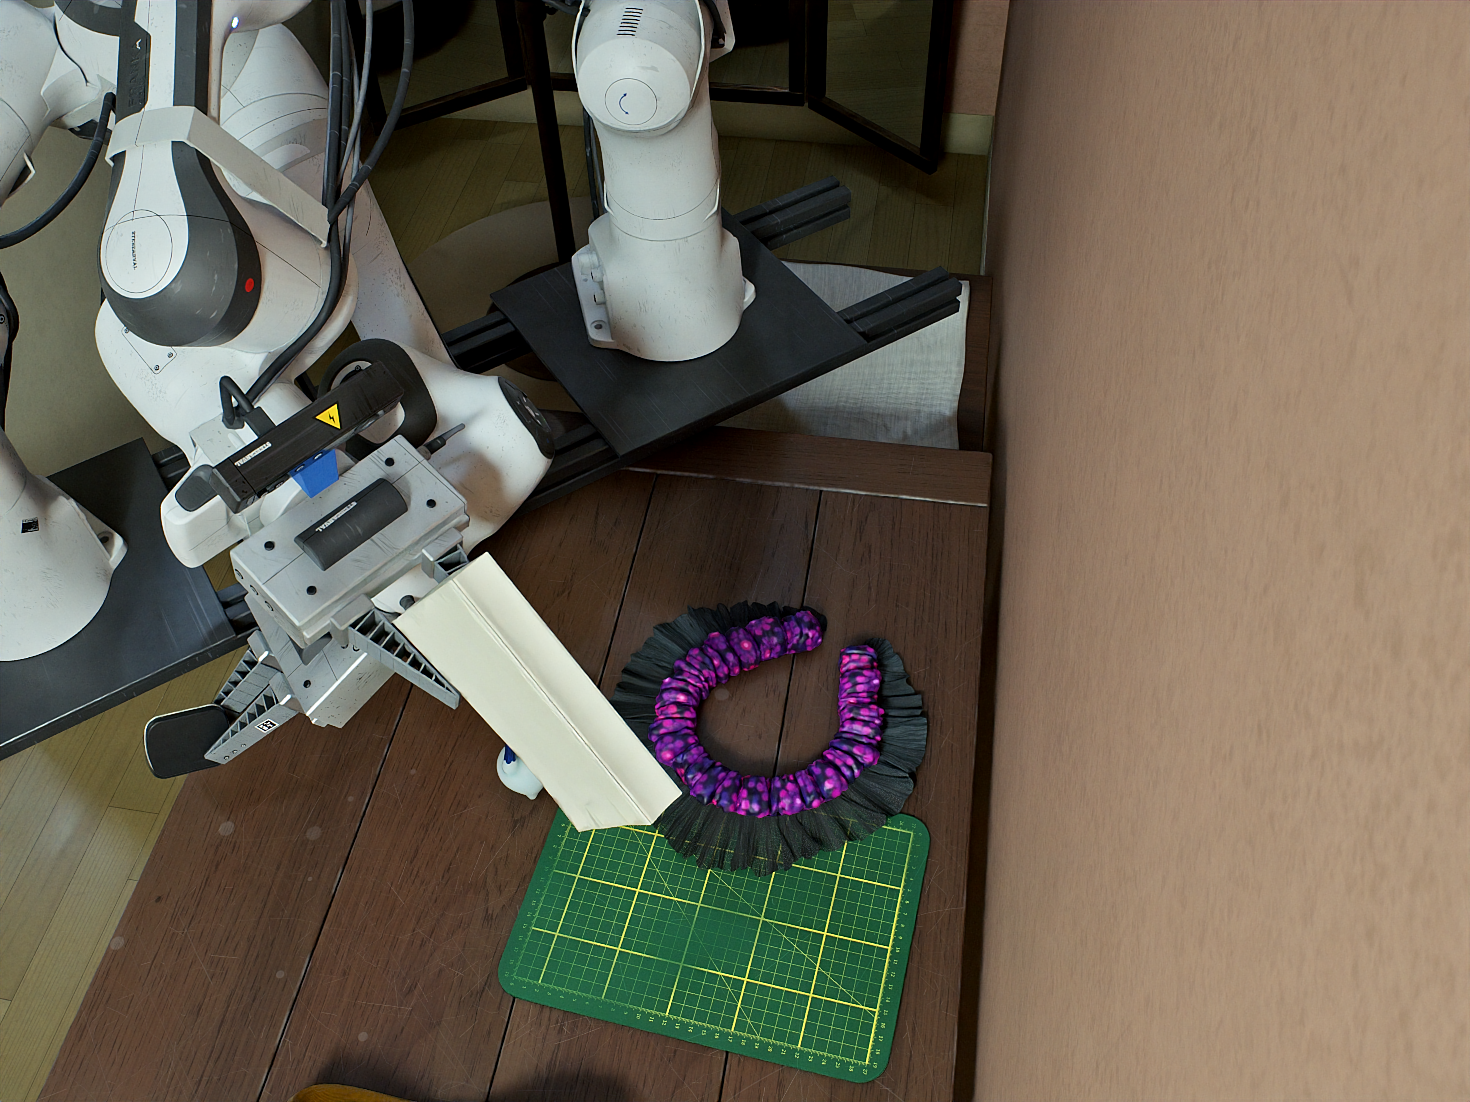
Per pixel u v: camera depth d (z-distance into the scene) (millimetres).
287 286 812
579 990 985
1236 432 414
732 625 1198
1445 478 246
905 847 1054
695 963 997
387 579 850
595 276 1347
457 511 873
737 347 1371
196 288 753
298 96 1035
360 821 1085
